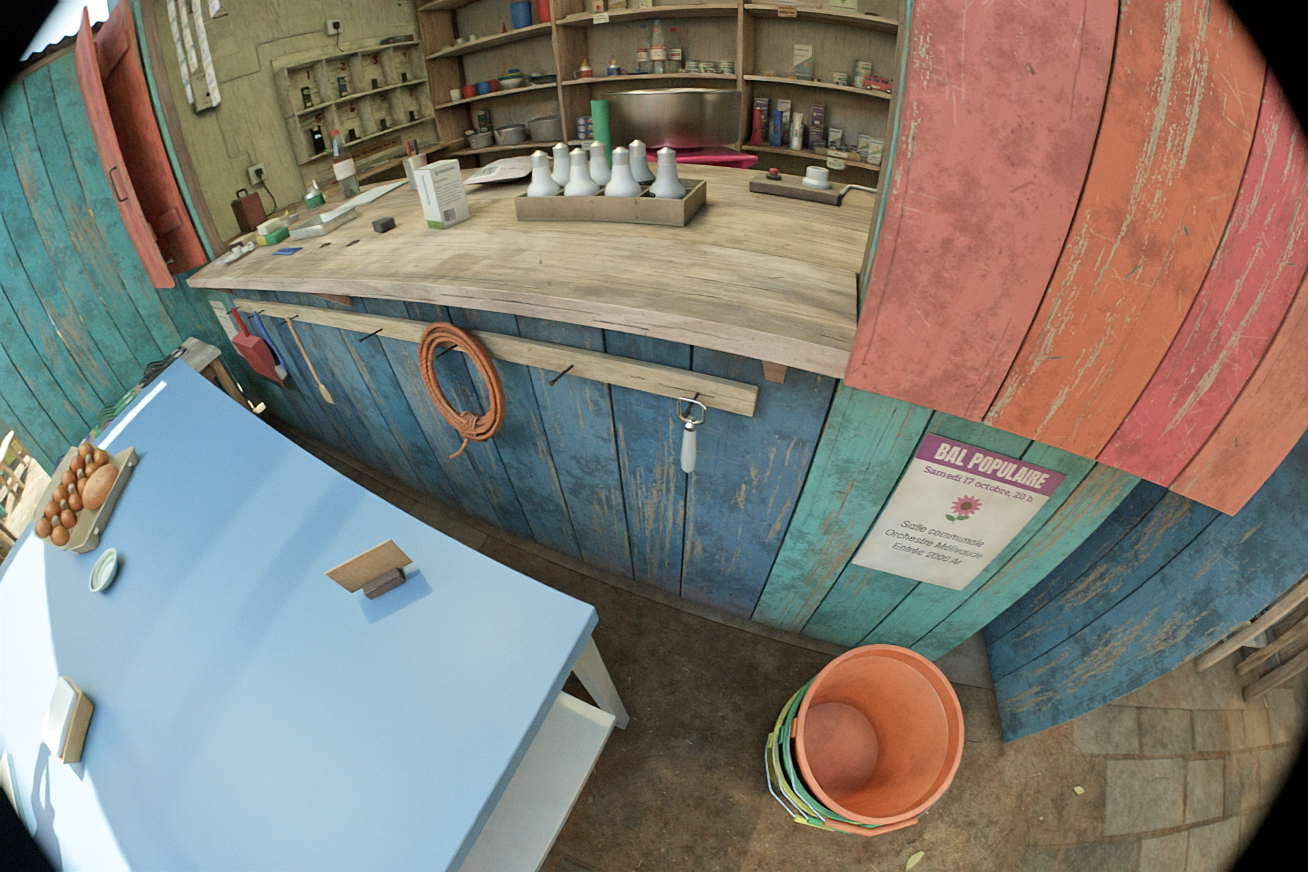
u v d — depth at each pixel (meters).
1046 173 0.153
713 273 0.475
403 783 0.284
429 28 1.751
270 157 1.354
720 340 0.410
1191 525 0.349
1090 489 0.426
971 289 0.223
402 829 0.253
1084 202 0.149
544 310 0.469
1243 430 0.137
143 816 0.166
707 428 0.669
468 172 1.107
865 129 1.699
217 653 0.344
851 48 1.439
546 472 0.951
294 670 0.348
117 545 0.435
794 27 1.470
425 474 1.272
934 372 0.272
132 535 0.454
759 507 0.748
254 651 0.355
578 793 0.642
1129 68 0.083
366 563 0.395
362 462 1.506
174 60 0.678
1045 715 0.611
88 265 0.753
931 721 0.556
